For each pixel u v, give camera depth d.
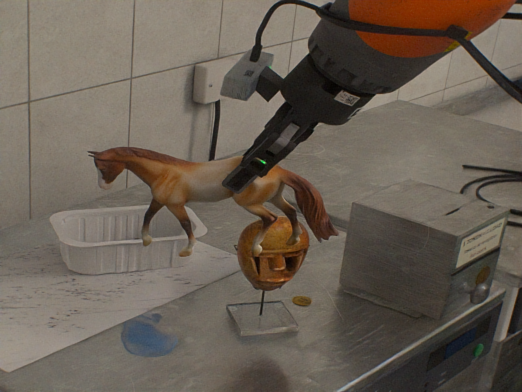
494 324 1.517
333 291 1.452
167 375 1.233
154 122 1.823
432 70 2.480
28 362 1.238
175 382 1.221
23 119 1.598
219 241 1.575
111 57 1.682
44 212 1.714
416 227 1.361
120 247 1.434
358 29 0.907
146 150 1.071
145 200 1.697
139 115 1.788
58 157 1.686
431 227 1.348
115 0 1.638
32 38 1.546
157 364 1.254
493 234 1.412
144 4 1.688
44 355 1.254
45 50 1.574
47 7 1.543
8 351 1.257
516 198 1.806
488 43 2.636
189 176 1.077
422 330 1.369
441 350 1.404
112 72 1.698
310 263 1.527
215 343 1.306
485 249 1.413
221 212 1.673
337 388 1.231
